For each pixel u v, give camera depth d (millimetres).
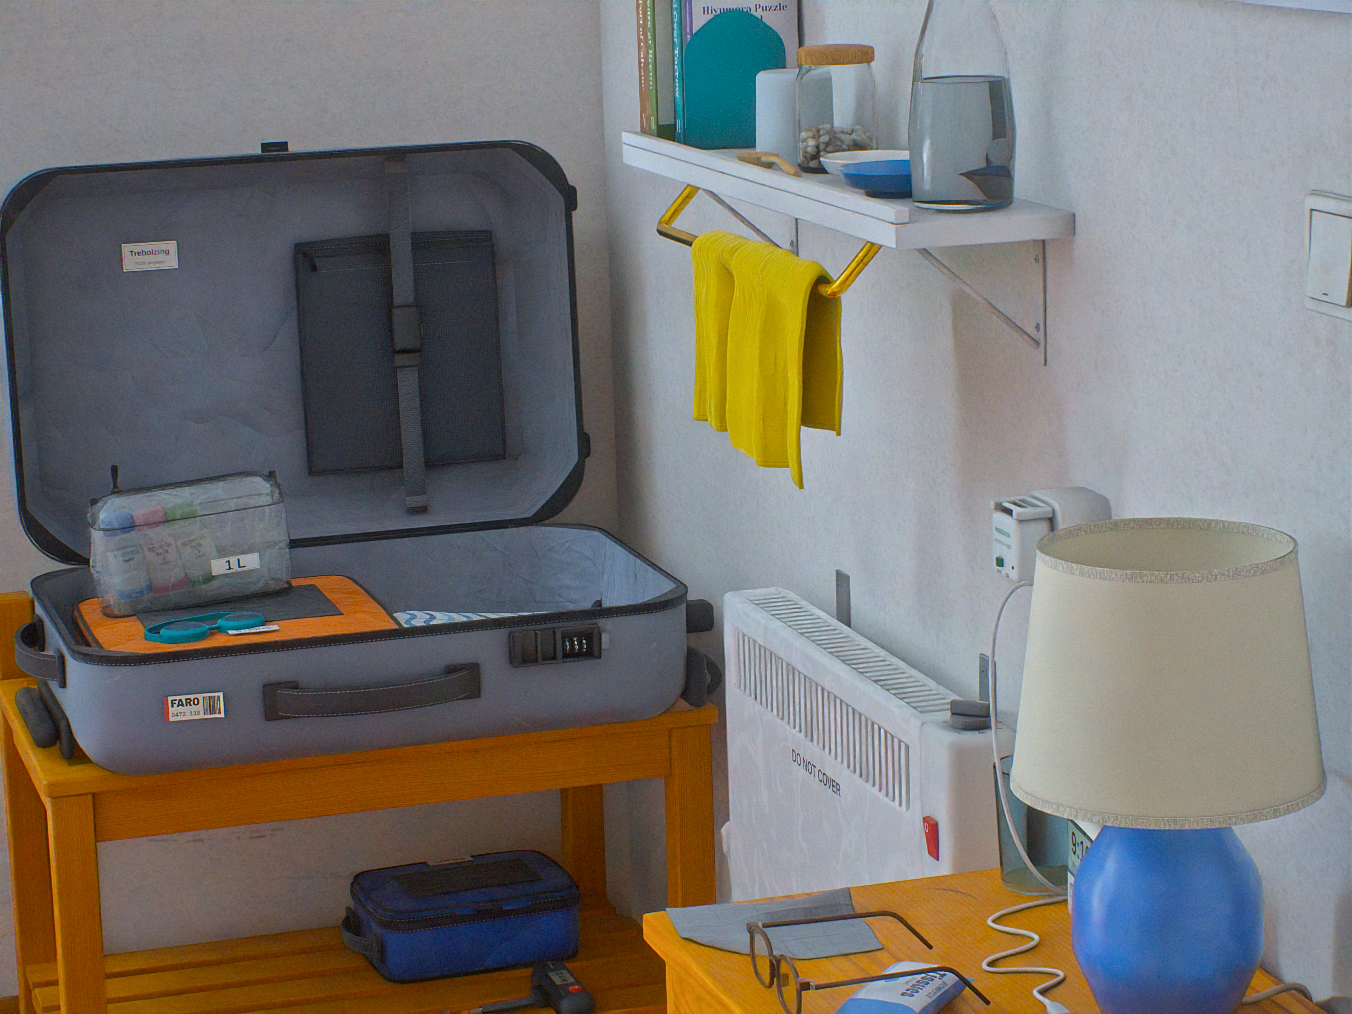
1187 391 2531
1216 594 2222
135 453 3828
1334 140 2282
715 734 3740
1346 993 2375
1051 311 2758
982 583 2953
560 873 3828
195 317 3829
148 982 3773
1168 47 2510
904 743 2909
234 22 3797
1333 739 2359
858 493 3233
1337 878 2372
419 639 3386
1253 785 2239
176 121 3798
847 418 3243
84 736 3347
